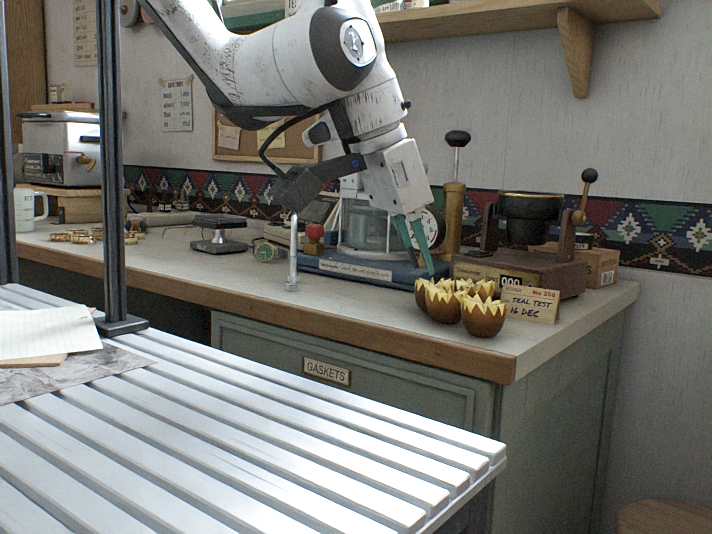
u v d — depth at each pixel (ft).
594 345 3.211
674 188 3.539
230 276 3.355
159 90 6.224
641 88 3.583
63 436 1.659
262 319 2.865
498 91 4.101
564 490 3.169
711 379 3.537
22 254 4.206
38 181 5.553
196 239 4.709
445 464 1.627
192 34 2.021
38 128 5.445
